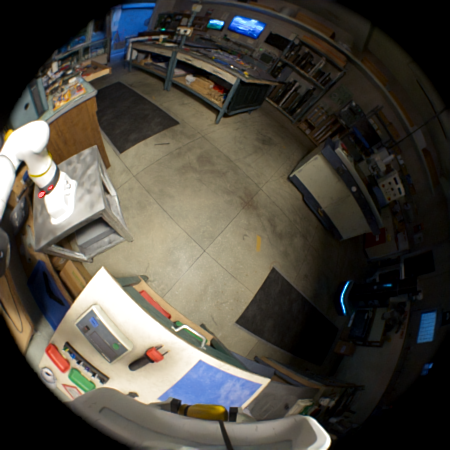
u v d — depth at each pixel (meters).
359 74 1.174
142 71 1.655
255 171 1.704
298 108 2.446
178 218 1.194
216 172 1.481
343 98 1.867
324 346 1.346
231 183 1.509
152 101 1.472
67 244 0.680
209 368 0.282
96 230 0.691
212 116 1.773
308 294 1.478
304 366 1.150
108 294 0.257
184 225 1.197
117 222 0.614
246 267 1.295
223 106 1.478
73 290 0.547
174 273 1.051
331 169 1.370
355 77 1.297
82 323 0.171
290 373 0.697
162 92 1.606
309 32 0.931
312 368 1.172
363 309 1.638
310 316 1.400
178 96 1.690
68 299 0.339
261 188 1.652
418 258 2.114
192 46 1.110
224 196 1.429
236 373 0.300
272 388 0.352
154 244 1.056
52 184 0.258
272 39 1.484
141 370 0.211
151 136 1.312
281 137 2.273
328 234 1.950
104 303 0.244
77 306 0.201
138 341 0.246
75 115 0.388
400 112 0.925
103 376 0.140
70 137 0.465
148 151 1.253
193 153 1.448
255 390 0.286
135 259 0.961
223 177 1.495
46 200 0.256
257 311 1.198
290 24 0.970
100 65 0.480
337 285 1.745
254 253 1.368
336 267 1.834
